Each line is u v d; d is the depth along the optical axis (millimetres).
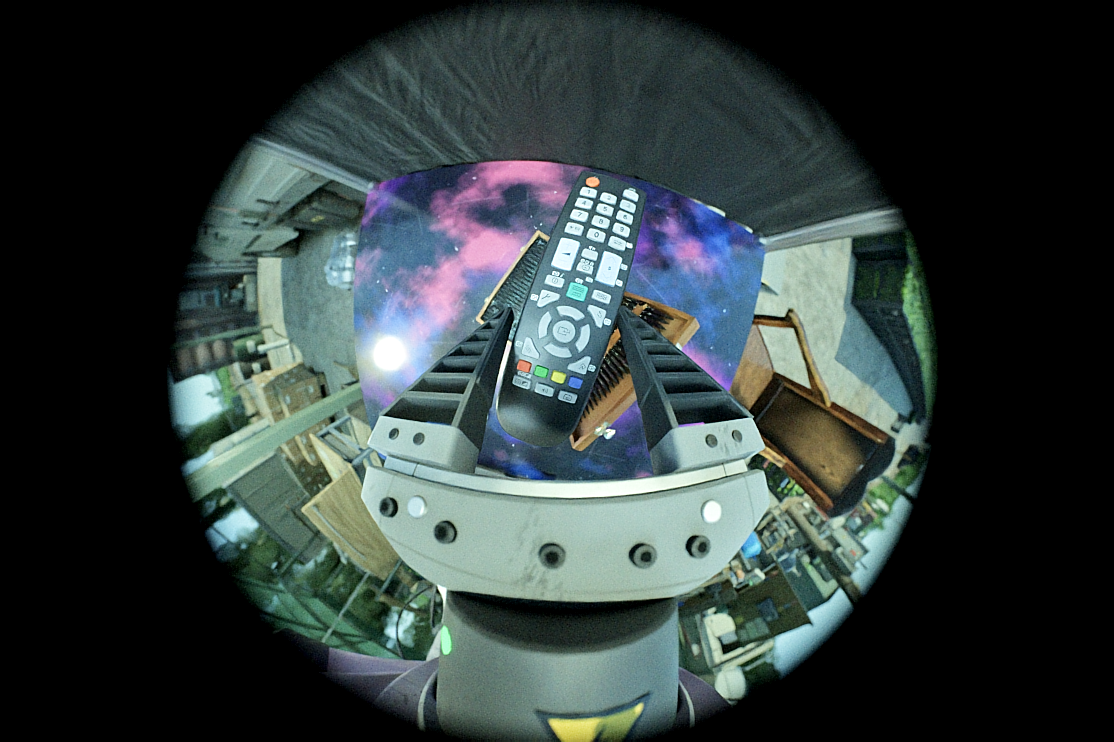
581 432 319
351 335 1405
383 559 941
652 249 384
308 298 1330
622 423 530
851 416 273
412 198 375
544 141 262
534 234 402
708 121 110
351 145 158
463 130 216
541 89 129
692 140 160
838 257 616
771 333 1023
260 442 283
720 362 445
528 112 180
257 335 1606
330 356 1538
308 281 1257
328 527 551
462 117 180
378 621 2110
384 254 435
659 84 84
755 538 1446
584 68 84
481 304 466
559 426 110
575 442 297
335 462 862
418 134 202
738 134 103
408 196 372
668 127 154
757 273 349
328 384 1694
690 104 96
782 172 113
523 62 80
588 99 139
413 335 511
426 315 488
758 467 1274
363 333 529
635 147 229
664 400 59
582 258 97
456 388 76
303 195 294
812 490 322
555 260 97
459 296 464
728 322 409
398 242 422
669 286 406
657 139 190
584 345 102
